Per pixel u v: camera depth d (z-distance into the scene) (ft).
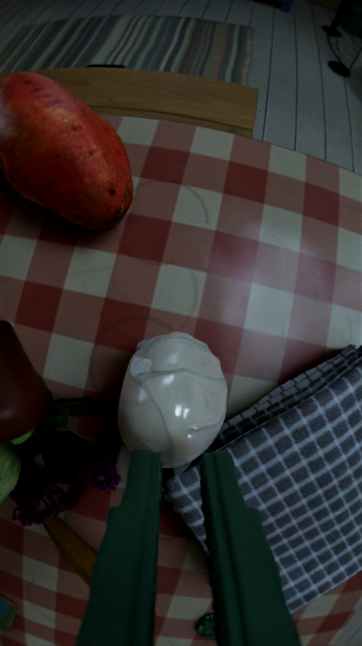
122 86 1.945
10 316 0.750
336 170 0.817
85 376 0.737
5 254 0.769
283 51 3.788
